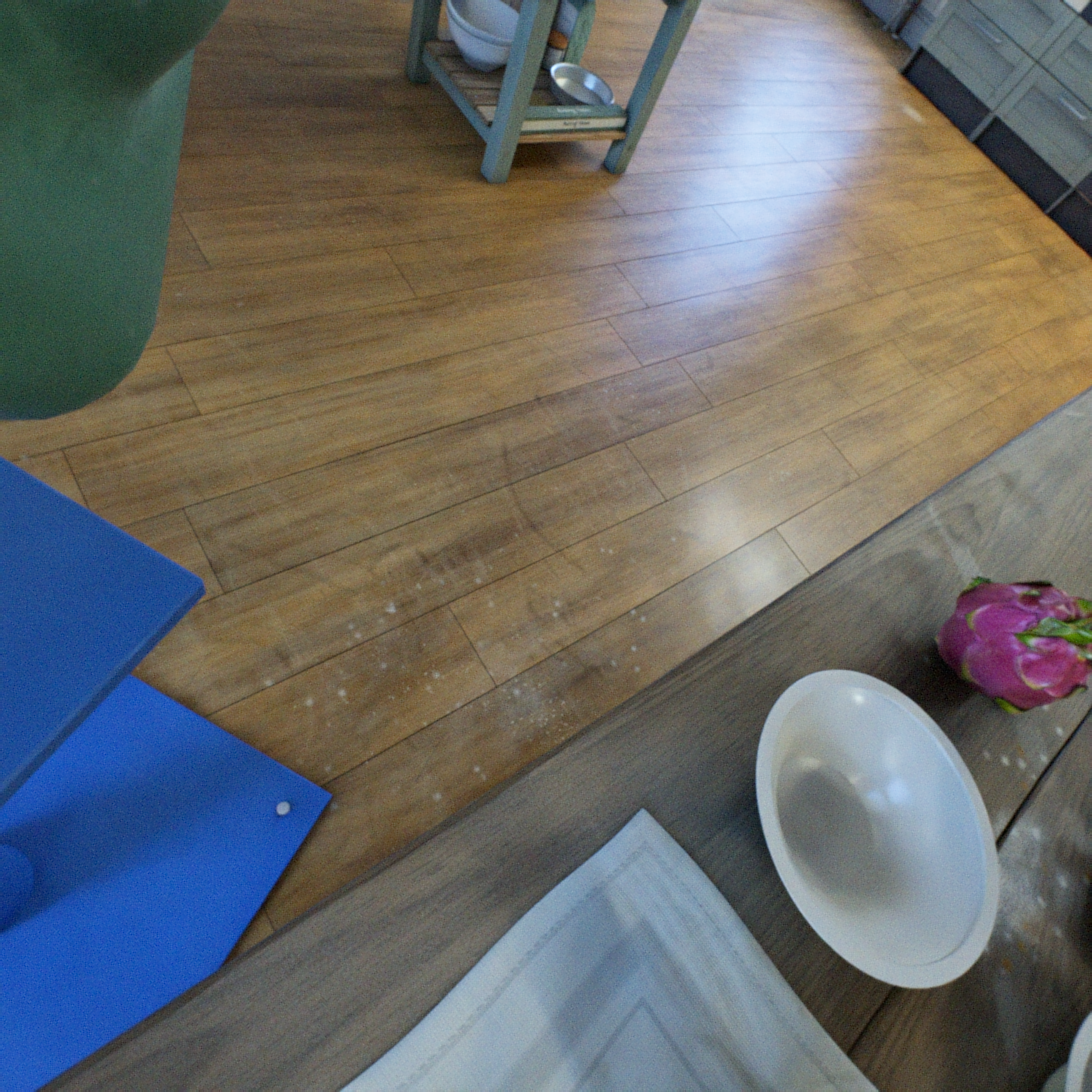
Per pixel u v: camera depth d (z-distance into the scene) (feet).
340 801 3.172
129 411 3.732
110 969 2.568
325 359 4.381
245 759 3.077
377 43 6.394
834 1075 0.869
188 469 3.693
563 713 3.784
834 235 7.838
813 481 5.531
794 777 1.043
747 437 5.501
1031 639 1.046
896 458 6.110
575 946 0.836
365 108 5.833
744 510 5.078
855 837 1.028
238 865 2.873
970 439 6.728
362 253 4.966
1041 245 10.160
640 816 0.947
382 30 6.536
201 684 3.201
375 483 4.068
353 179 5.329
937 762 1.005
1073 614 1.025
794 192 8.013
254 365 4.167
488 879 0.842
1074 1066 0.827
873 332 7.066
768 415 5.740
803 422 5.869
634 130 6.362
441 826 0.860
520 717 3.685
